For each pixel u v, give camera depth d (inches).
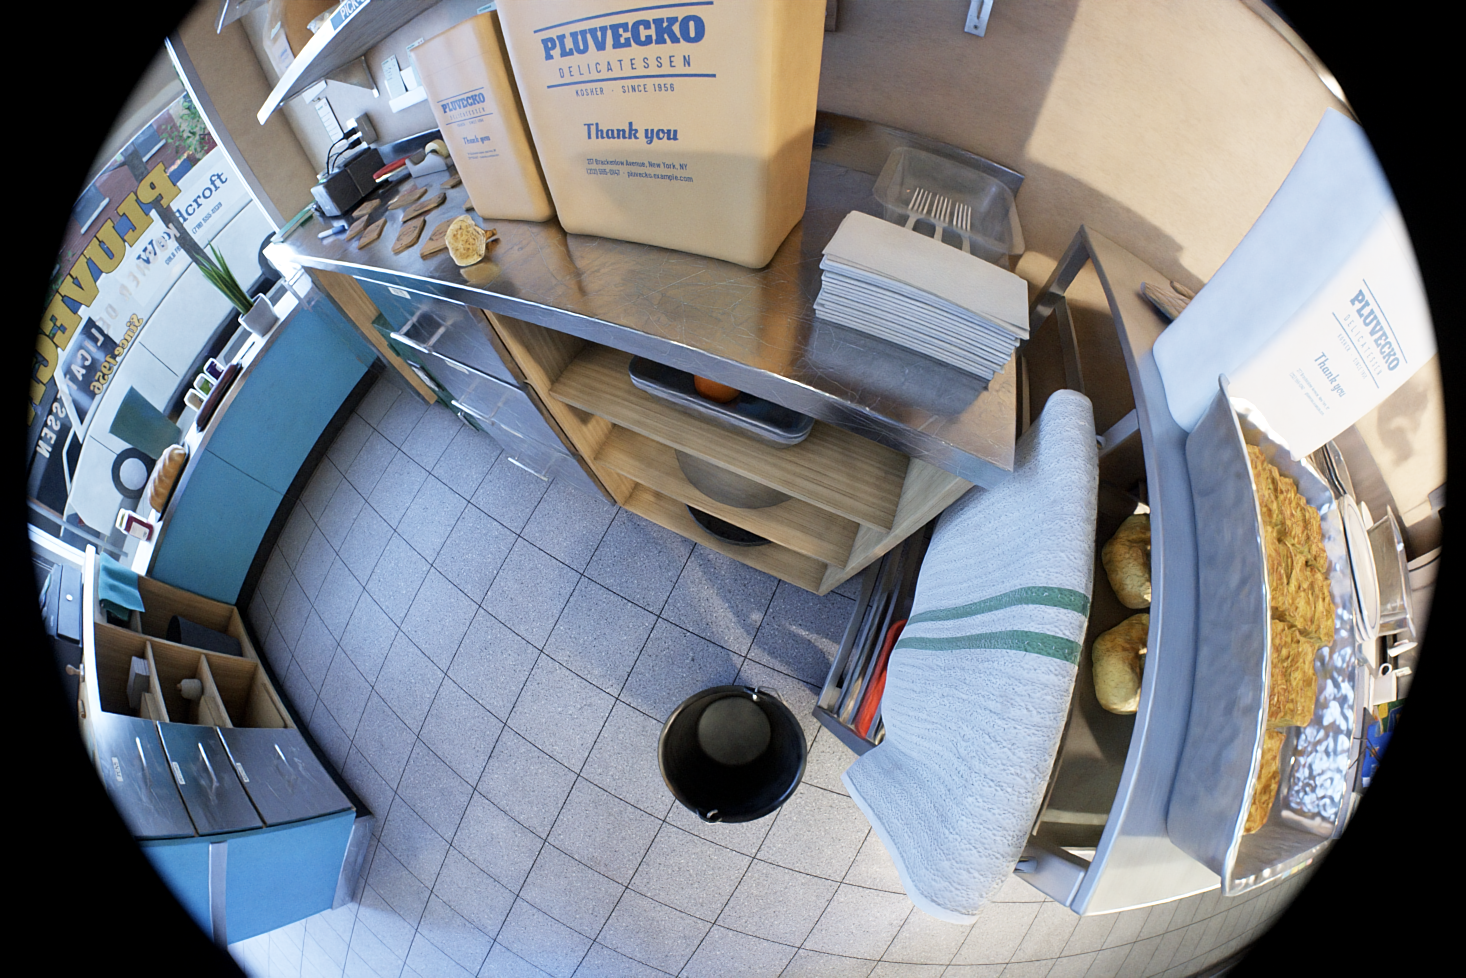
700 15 6.11
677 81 8.07
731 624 40.88
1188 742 3.55
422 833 26.28
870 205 16.37
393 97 19.98
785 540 29.53
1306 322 2.59
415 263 15.74
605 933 23.05
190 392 23.51
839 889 26.36
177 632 18.55
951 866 5.01
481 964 17.35
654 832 30.10
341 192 21.64
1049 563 8.11
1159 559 5.91
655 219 13.14
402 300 18.87
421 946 16.44
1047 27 7.23
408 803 27.97
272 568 40.39
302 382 42.13
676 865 28.25
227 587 31.36
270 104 9.59
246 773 13.12
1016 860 4.44
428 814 27.80
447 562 43.31
